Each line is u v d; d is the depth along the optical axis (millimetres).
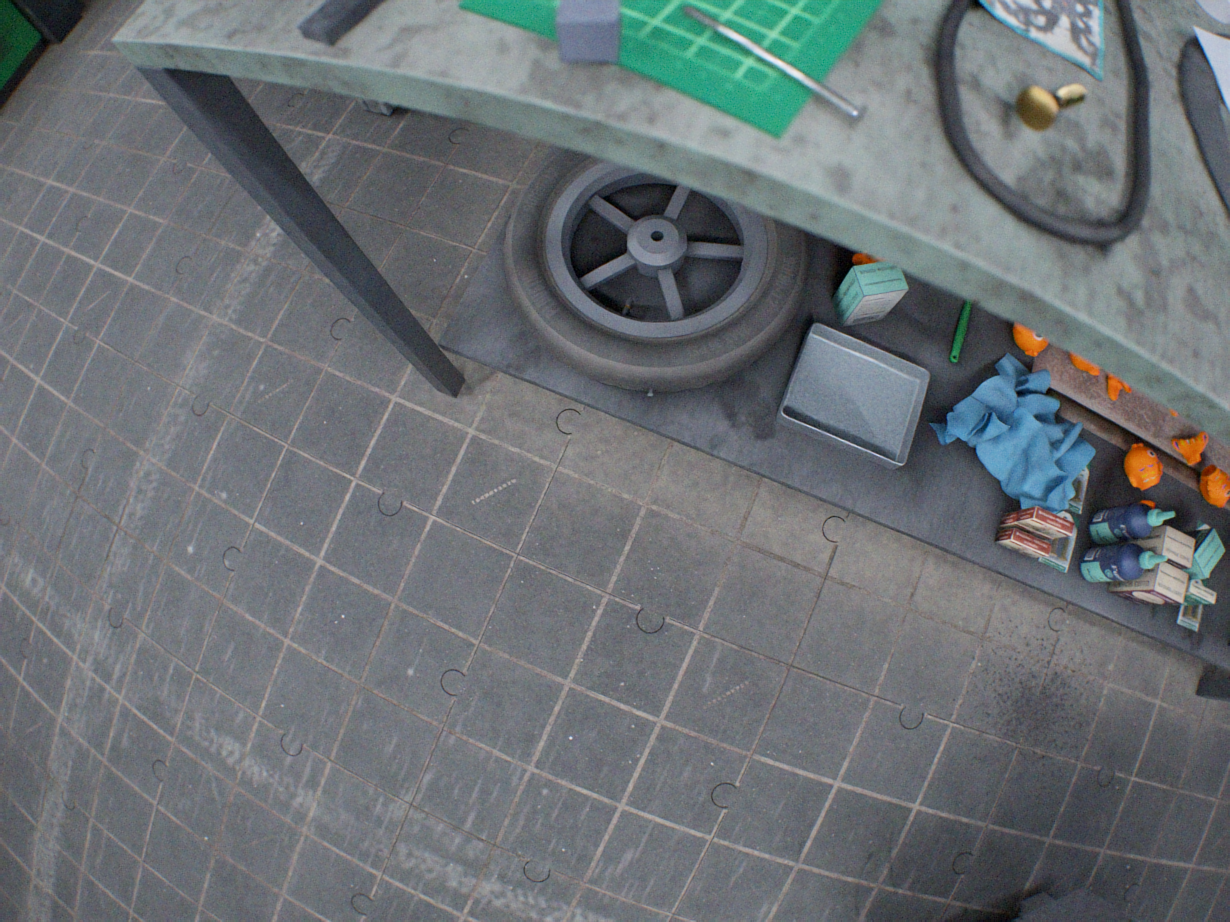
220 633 1032
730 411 926
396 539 1070
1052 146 251
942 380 933
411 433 1112
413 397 1127
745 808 961
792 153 247
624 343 859
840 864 931
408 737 994
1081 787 939
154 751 976
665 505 1078
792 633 1027
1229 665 809
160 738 983
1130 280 235
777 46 258
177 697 1003
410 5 274
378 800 967
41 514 1085
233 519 1080
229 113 395
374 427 1115
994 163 248
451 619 1040
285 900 915
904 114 253
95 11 1498
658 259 905
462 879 935
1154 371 233
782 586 1045
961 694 994
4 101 1413
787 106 249
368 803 966
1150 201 245
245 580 1055
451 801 969
